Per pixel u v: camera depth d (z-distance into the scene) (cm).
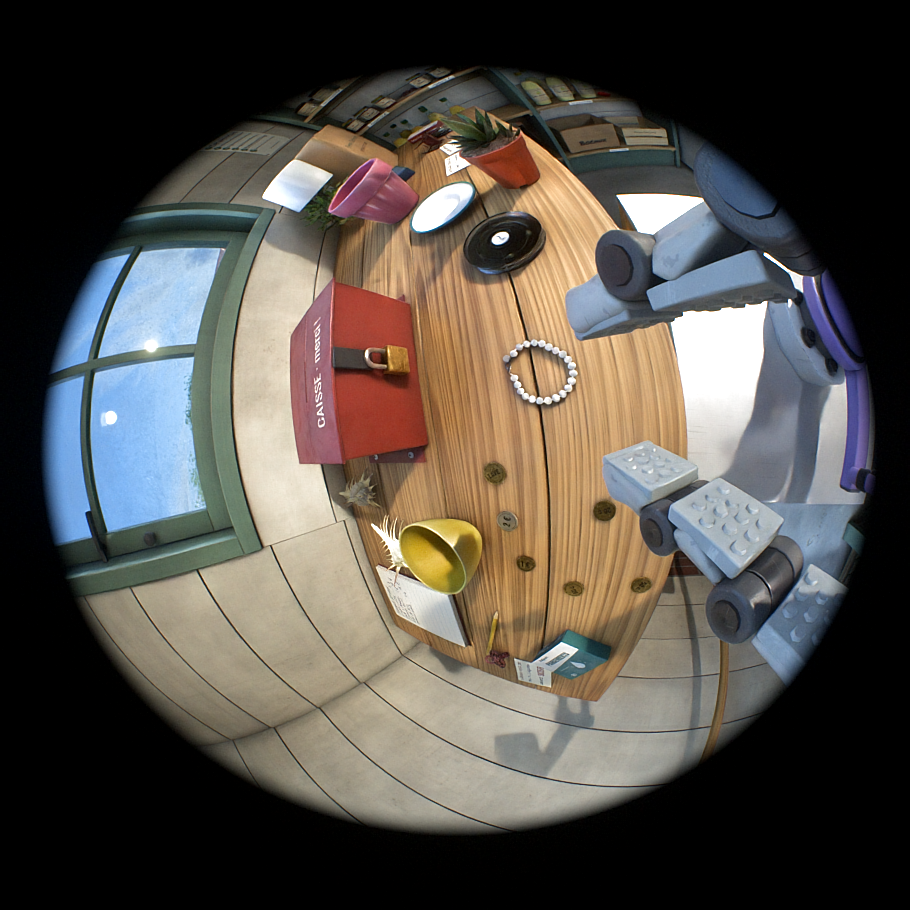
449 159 17.1
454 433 27.9
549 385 20.4
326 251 39.9
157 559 12.9
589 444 19.2
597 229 12.8
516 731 21.3
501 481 24.9
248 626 23.7
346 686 34.5
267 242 26.2
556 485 21.6
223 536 26.8
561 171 10.7
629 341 15.2
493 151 8.1
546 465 22.4
